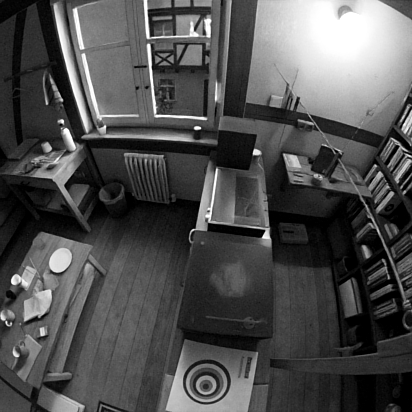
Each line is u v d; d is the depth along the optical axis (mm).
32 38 906
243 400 541
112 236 1926
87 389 993
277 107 1203
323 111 1145
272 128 1340
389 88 854
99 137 1558
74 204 1643
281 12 748
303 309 1457
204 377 610
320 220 1997
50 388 917
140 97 1397
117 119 1571
